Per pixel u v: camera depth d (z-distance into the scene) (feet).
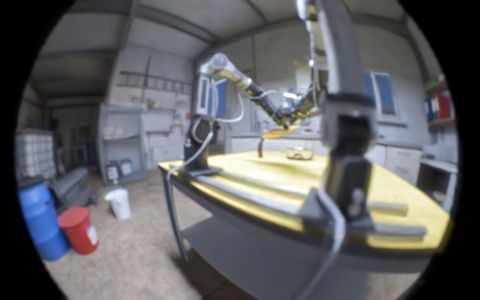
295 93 5.912
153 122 9.486
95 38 3.106
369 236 0.300
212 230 2.466
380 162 2.395
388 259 0.167
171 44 8.077
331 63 0.433
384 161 2.354
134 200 4.486
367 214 0.360
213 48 9.209
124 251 1.816
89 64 4.979
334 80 0.451
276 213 0.651
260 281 1.227
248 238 2.236
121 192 3.501
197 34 7.685
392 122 2.695
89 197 2.816
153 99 9.132
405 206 0.282
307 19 0.463
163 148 10.211
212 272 1.935
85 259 0.880
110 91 6.045
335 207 0.435
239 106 8.745
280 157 2.940
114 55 5.871
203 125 1.285
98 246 1.498
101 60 5.648
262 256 1.736
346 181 0.404
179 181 1.389
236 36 7.604
